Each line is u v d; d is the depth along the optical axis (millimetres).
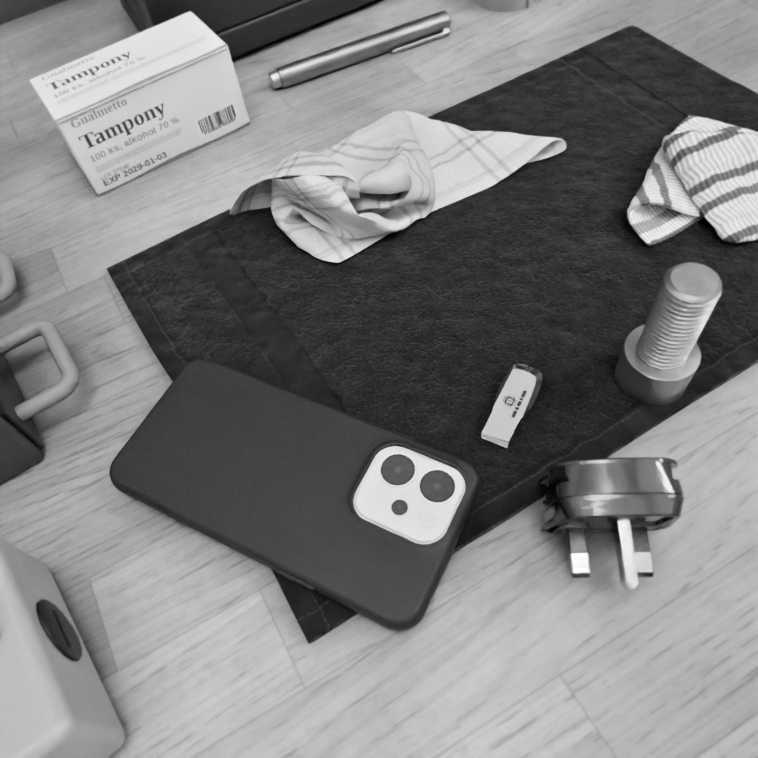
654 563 253
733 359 293
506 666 239
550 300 323
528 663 239
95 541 286
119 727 232
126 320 355
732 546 253
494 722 230
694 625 240
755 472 268
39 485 304
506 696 234
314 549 256
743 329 301
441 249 350
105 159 401
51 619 235
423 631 249
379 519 259
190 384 306
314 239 357
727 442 277
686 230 337
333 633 253
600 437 279
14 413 296
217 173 415
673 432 282
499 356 308
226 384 304
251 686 246
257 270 357
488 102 416
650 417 282
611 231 343
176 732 240
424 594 241
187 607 265
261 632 256
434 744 228
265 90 460
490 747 226
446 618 251
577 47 445
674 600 245
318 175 341
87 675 236
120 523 289
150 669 253
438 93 435
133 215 402
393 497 264
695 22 445
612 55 428
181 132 417
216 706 243
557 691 233
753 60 415
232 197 401
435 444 286
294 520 263
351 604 244
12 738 199
